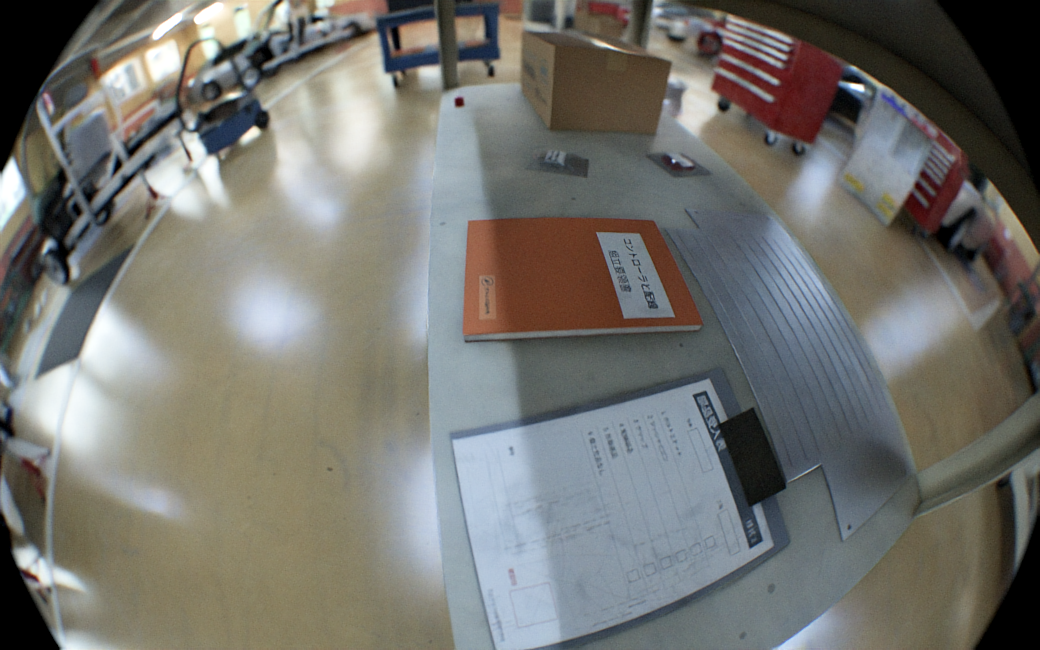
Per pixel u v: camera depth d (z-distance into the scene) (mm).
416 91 1670
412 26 6471
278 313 713
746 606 223
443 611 411
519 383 361
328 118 1524
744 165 1219
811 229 981
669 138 744
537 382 362
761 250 497
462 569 260
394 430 570
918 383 601
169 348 654
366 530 473
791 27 305
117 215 1454
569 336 393
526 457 315
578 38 653
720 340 394
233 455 518
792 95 1093
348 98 1752
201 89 4205
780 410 336
